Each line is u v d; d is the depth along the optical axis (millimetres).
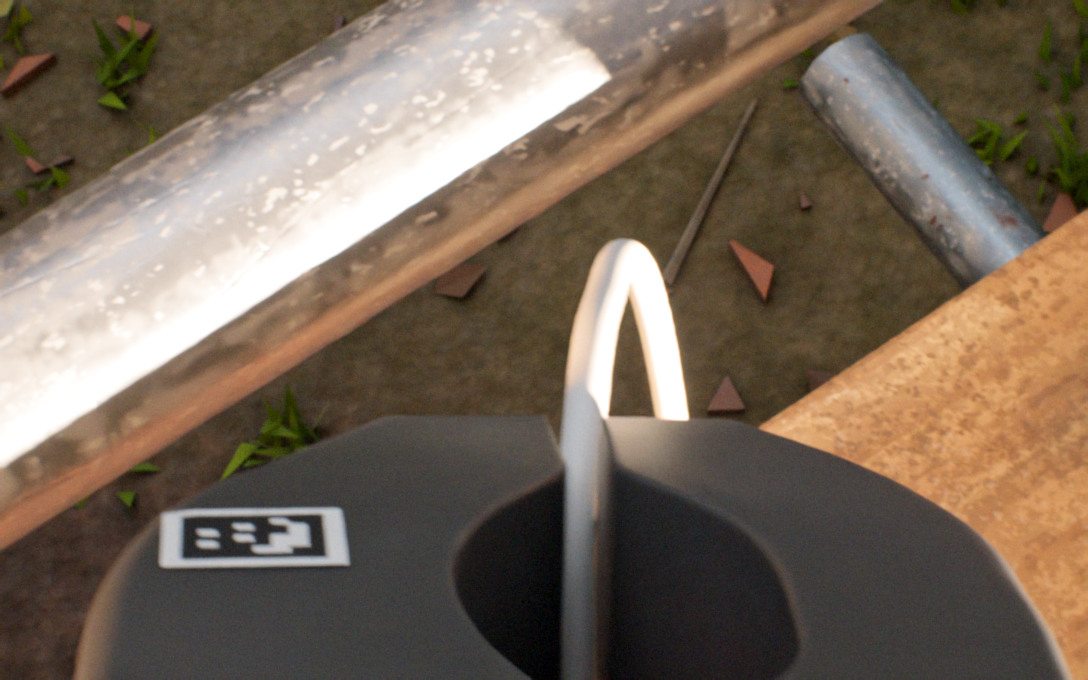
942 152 1325
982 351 459
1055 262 465
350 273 500
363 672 177
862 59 1353
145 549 195
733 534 204
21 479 489
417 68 501
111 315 487
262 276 494
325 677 176
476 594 205
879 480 218
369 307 510
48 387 485
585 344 260
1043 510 445
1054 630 436
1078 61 4149
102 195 498
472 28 504
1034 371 456
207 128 503
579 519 250
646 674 222
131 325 488
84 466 495
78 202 500
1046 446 450
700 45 512
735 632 206
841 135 1356
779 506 208
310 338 506
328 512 203
